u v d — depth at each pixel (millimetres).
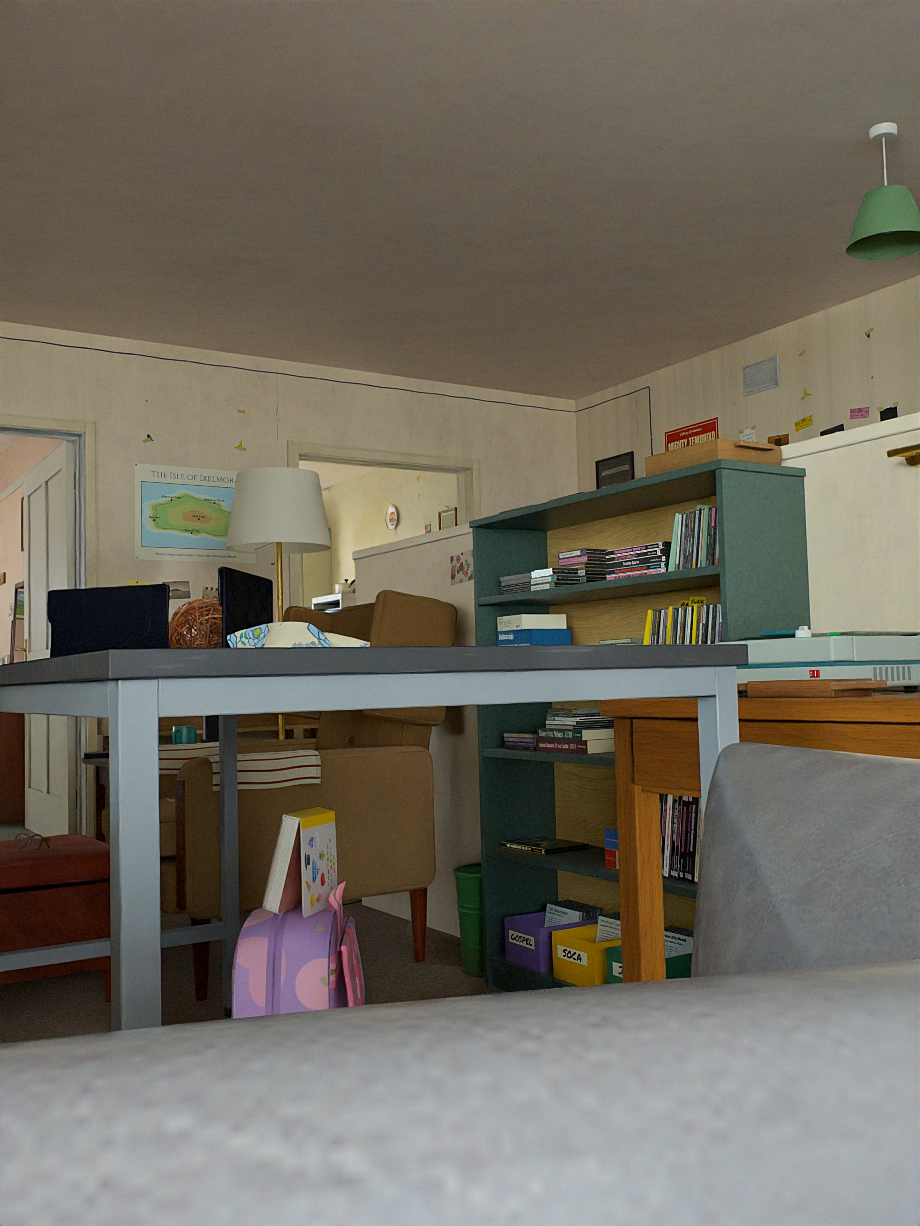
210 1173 147
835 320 5424
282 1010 1630
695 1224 156
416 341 5814
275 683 1014
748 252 4706
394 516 9013
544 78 3299
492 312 5387
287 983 1643
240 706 995
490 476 6757
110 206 4094
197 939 2637
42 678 1158
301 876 1801
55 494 5878
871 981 190
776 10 2991
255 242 4462
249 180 3913
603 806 2844
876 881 544
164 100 3366
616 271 4886
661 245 4604
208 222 4258
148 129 3538
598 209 4233
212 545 5806
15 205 4065
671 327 5693
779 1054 170
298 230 4355
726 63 3244
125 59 3142
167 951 3349
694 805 2310
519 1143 156
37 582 6268
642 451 6593
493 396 6807
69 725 5525
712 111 3519
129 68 3188
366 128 3569
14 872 2687
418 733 3240
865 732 1482
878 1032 176
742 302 5338
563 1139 157
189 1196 145
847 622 2225
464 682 1117
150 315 5300
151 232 4337
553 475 7010
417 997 2790
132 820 940
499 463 6799
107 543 5523
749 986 189
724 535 2185
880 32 3107
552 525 2947
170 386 5744
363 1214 148
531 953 2737
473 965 2968
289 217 4232
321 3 2907
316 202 4106
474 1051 166
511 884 2924
